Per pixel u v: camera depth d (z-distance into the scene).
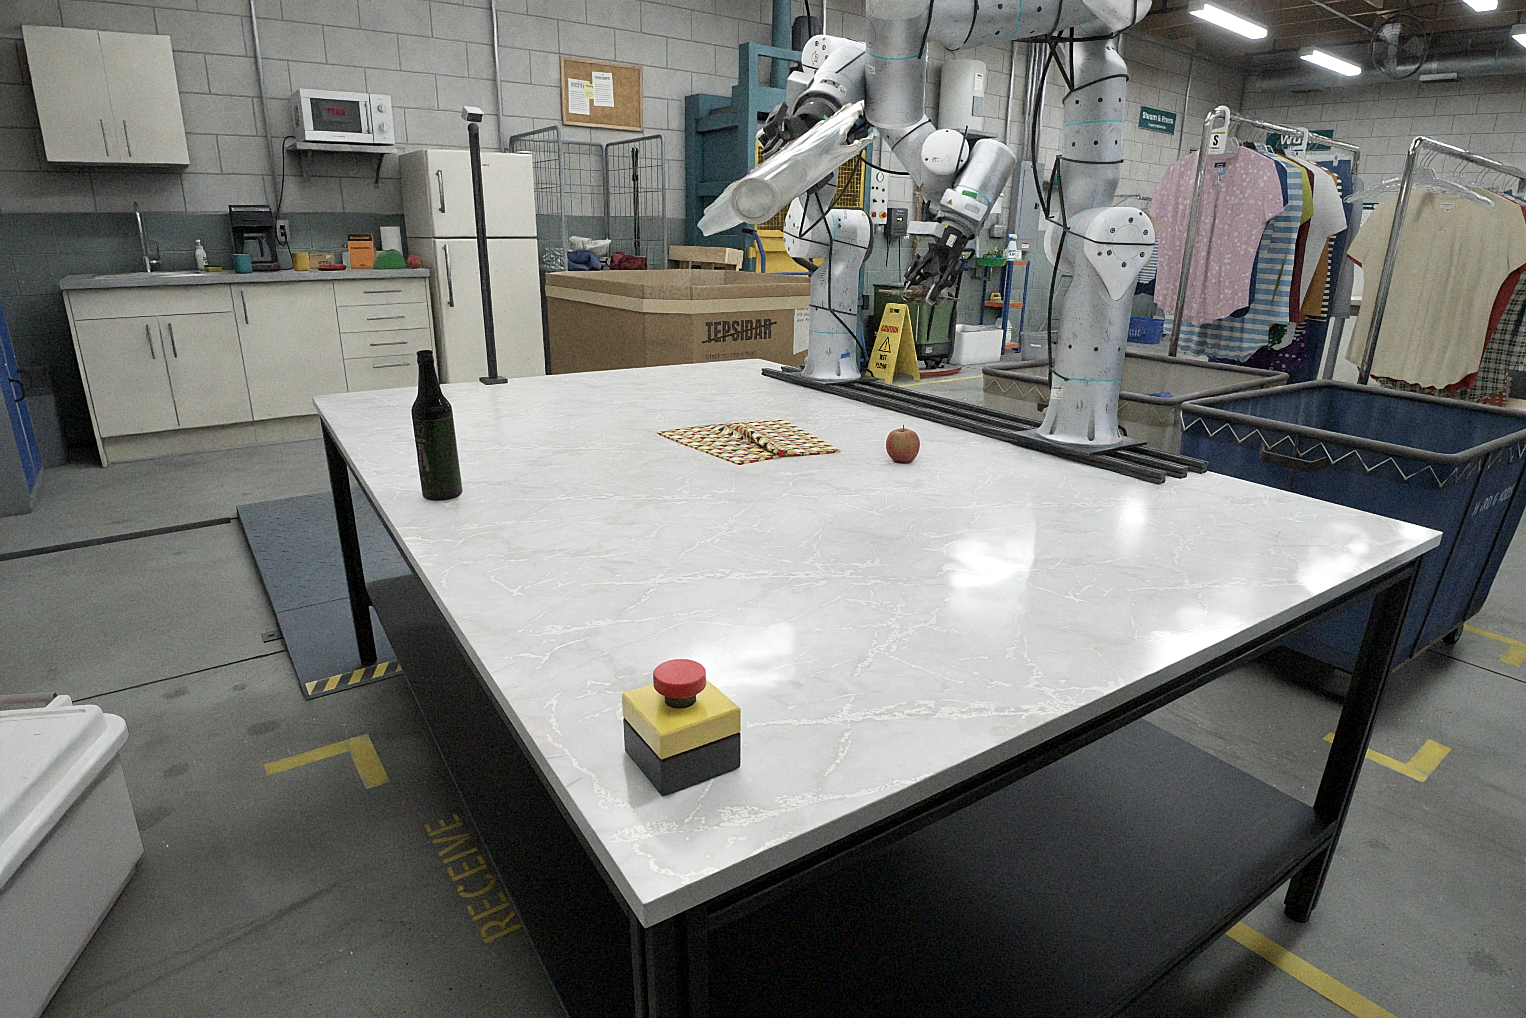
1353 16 8.133
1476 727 2.015
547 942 1.088
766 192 1.064
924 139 1.842
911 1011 0.999
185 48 4.146
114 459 4.048
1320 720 2.047
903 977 1.047
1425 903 1.462
